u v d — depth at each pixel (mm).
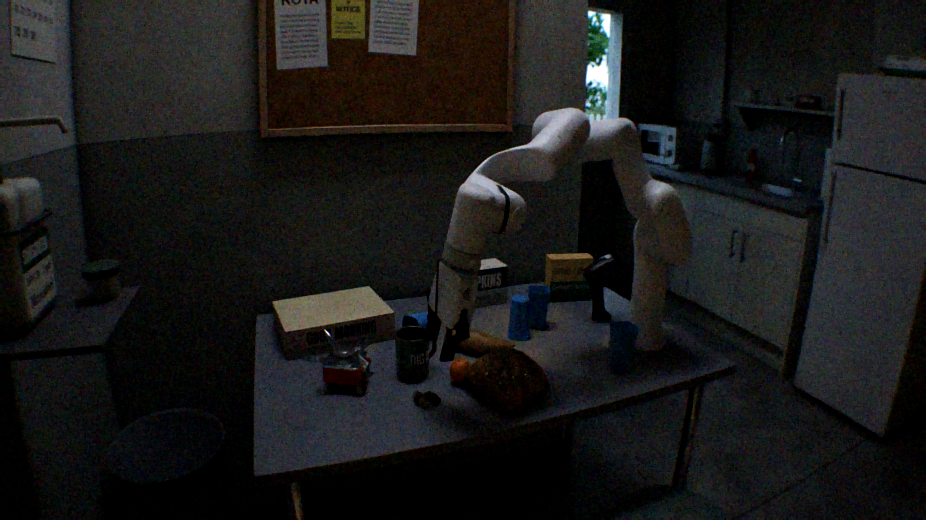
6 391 776
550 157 1056
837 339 2311
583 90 1771
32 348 630
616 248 4261
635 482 2000
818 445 2135
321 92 1442
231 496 1630
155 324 1419
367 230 1605
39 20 948
